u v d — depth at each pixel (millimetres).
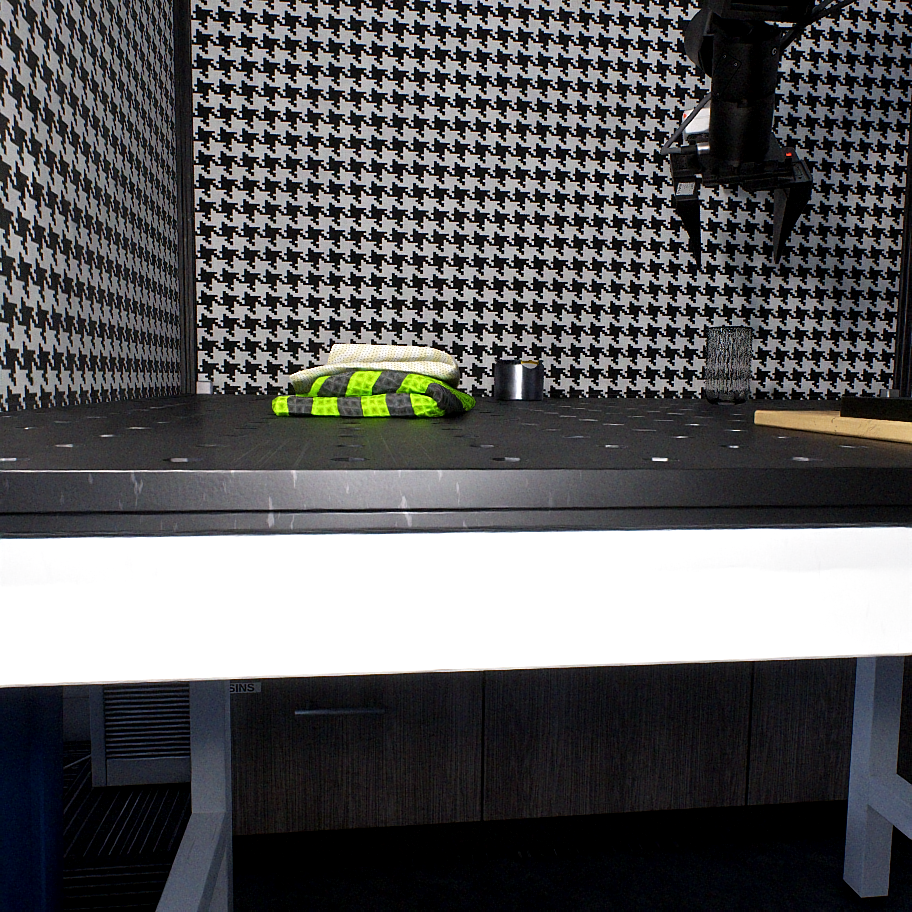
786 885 1311
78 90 680
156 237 949
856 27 1173
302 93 1084
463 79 1109
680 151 780
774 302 1199
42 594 231
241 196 1087
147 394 907
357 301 1120
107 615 234
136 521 223
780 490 246
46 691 962
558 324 1160
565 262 1152
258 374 1113
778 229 783
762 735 1356
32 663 233
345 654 245
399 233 1118
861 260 1210
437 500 232
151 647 237
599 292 1163
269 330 1109
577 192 1144
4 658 232
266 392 1117
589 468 239
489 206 1130
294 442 317
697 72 1149
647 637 257
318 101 1087
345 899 1262
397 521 232
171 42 1028
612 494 239
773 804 1456
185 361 1080
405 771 1282
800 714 1361
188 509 224
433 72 1103
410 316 1132
